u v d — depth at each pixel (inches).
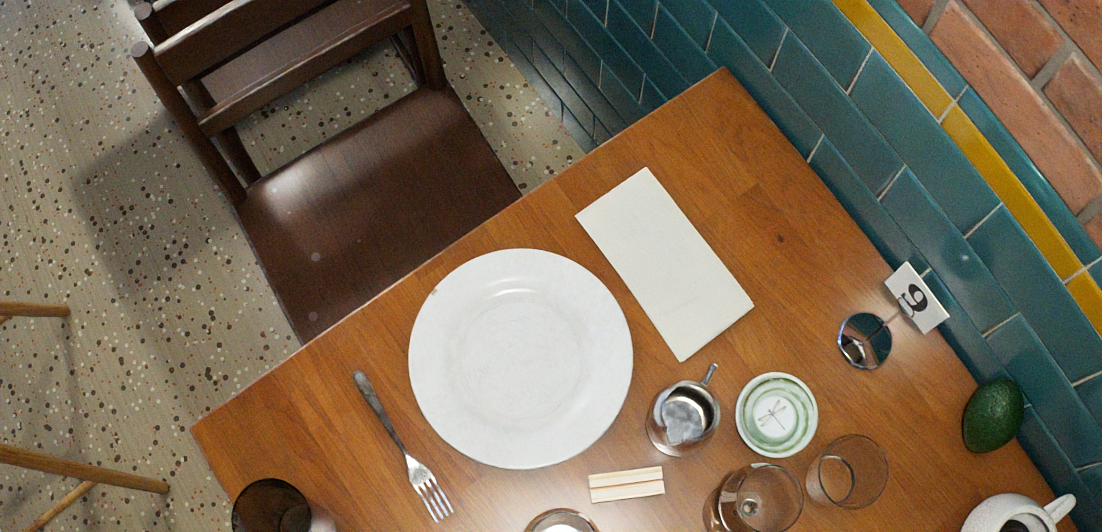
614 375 42.61
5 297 74.54
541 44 71.73
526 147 78.84
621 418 42.80
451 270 44.71
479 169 58.58
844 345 43.59
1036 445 41.60
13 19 83.03
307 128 79.23
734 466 42.20
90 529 69.00
